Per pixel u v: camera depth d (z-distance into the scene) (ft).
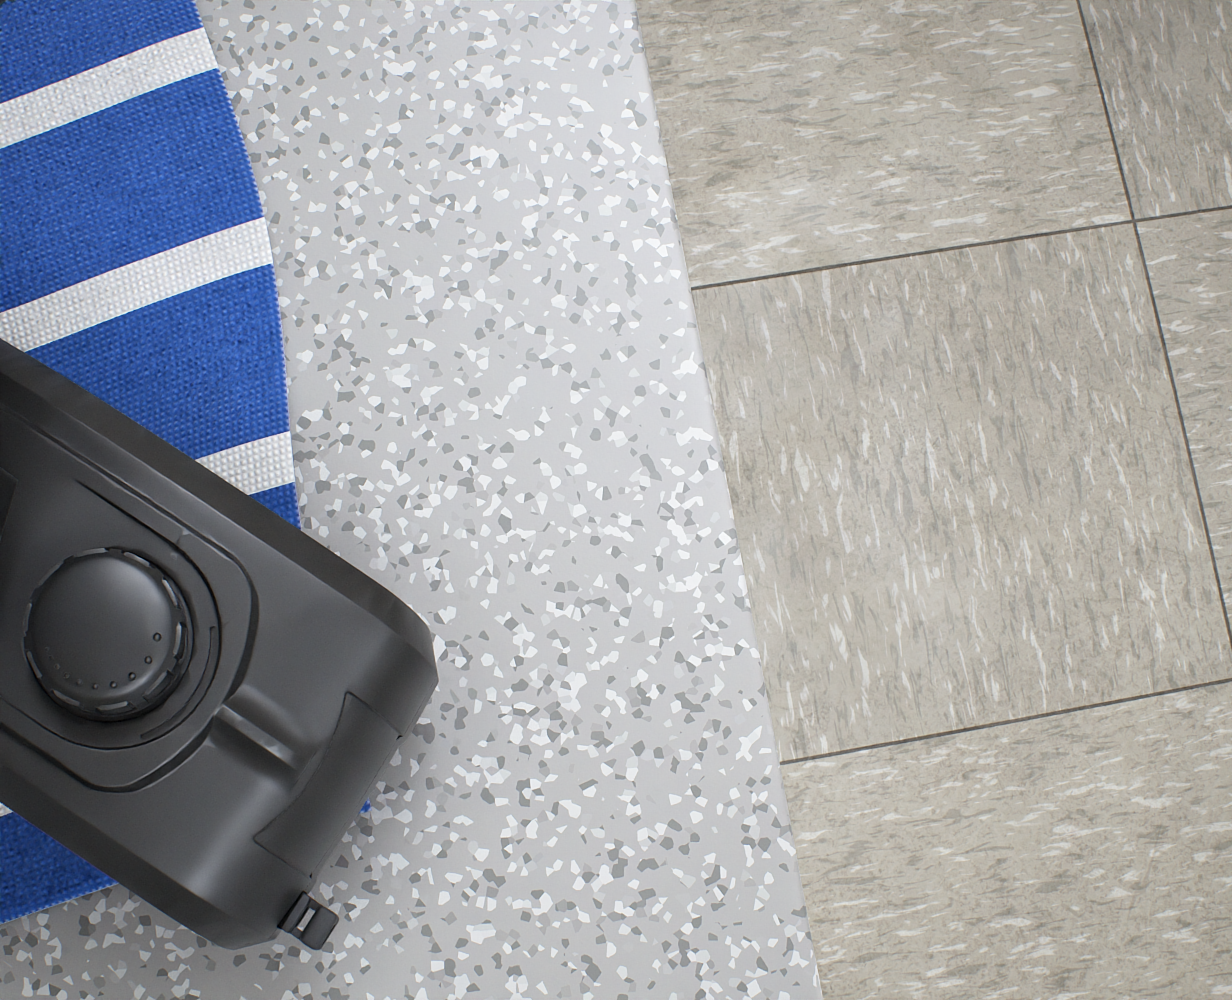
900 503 4.750
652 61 4.961
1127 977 4.539
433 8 1.748
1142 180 4.931
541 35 1.745
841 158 4.921
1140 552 4.741
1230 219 4.917
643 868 1.604
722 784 1.619
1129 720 4.659
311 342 1.684
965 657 4.680
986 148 4.937
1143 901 4.575
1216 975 4.544
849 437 4.780
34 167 1.708
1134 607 4.714
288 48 1.738
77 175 1.706
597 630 1.642
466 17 1.747
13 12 1.737
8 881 1.583
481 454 1.669
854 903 4.560
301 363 1.681
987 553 4.731
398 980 1.581
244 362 1.675
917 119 4.948
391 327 1.689
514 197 1.714
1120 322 4.855
